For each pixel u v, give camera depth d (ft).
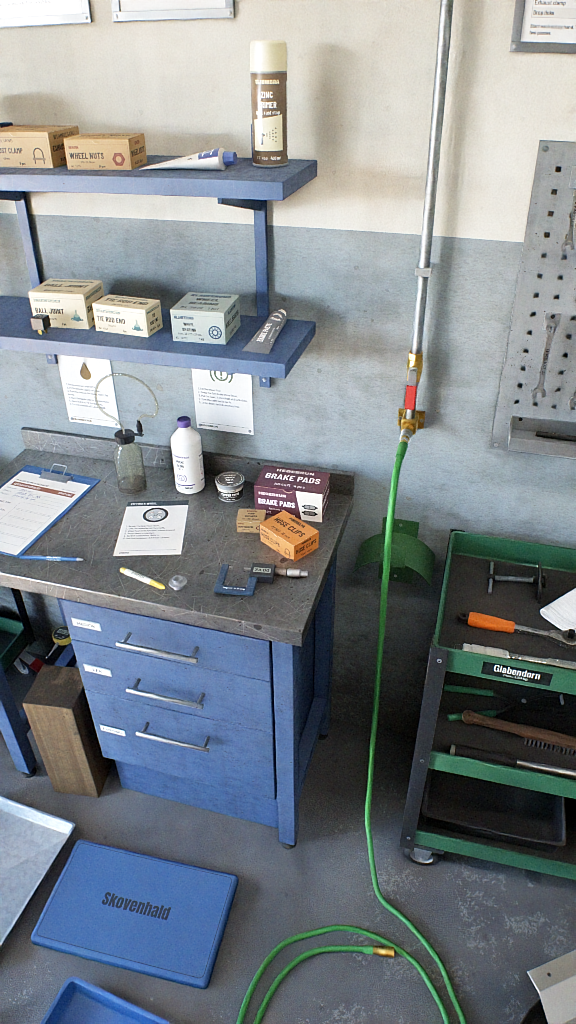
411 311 4.765
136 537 5.232
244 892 5.903
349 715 7.283
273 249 4.780
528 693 5.702
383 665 6.737
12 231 5.223
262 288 4.910
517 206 4.220
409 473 5.479
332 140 4.292
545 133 3.960
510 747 5.276
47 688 6.072
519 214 4.242
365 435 5.397
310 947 5.529
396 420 5.255
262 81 3.843
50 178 4.051
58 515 5.457
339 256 4.687
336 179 4.416
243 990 5.267
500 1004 5.156
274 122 3.964
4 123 4.724
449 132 4.093
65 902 5.711
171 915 5.632
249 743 5.472
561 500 5.251
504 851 5.471
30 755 6.714
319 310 4.937
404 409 5.174
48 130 4.193
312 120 4.257
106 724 5.876
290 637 4.471
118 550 5.106
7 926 5.641
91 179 3.990
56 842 6.262
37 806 6.565
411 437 5.300
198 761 5.810
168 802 6.610
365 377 5.128
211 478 5.897
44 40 4.389
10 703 6.265
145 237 4.975
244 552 5.082
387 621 6.406
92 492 5.736
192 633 4.921
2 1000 5.183
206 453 5.845
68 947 5.419
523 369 4.777
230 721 5.377
